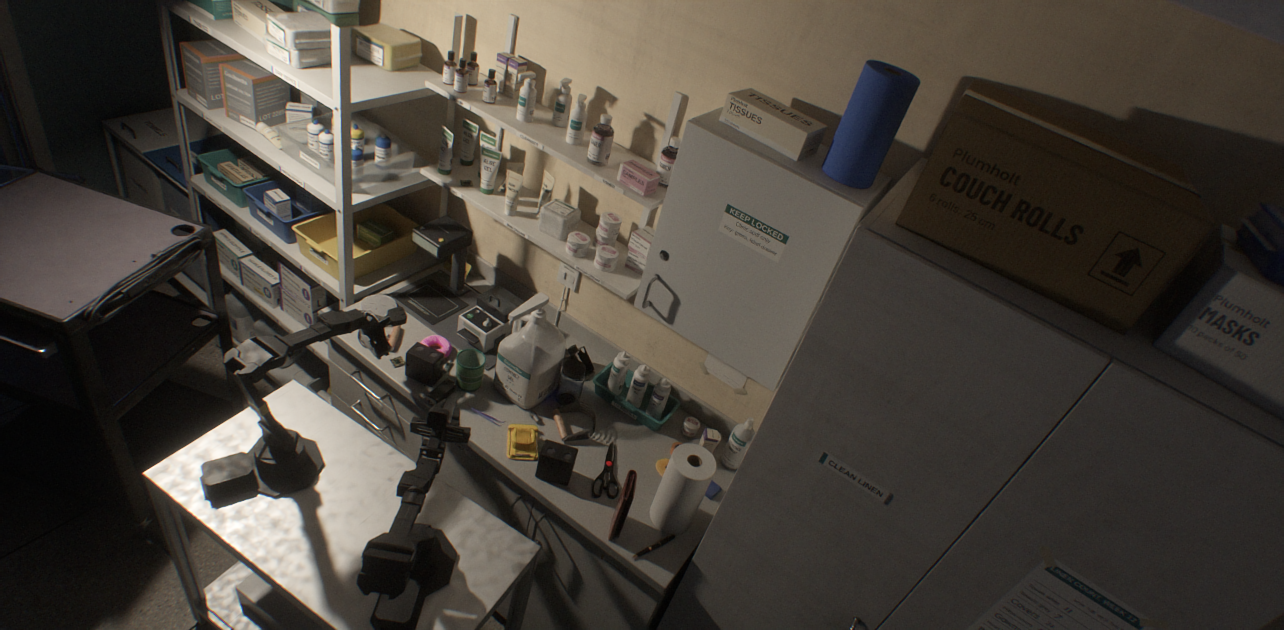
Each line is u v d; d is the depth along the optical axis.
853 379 1.258
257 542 1.642
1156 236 0.994
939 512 1.272
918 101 1.513
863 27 1.513
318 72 2.009
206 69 2.253
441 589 1.675
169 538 1.856
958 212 1.126
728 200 1.586
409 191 2.286
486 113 1.931
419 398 2.020
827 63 1.588
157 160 2.749
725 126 1.591
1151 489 1.040
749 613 1.693
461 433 1.683
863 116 1.407
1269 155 1.211
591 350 2.395
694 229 1.671
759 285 1.634
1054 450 1.102
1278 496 0.944
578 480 1.933
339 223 2.112
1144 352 1.050
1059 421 1.088
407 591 1.595
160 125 2.963
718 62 1.735
